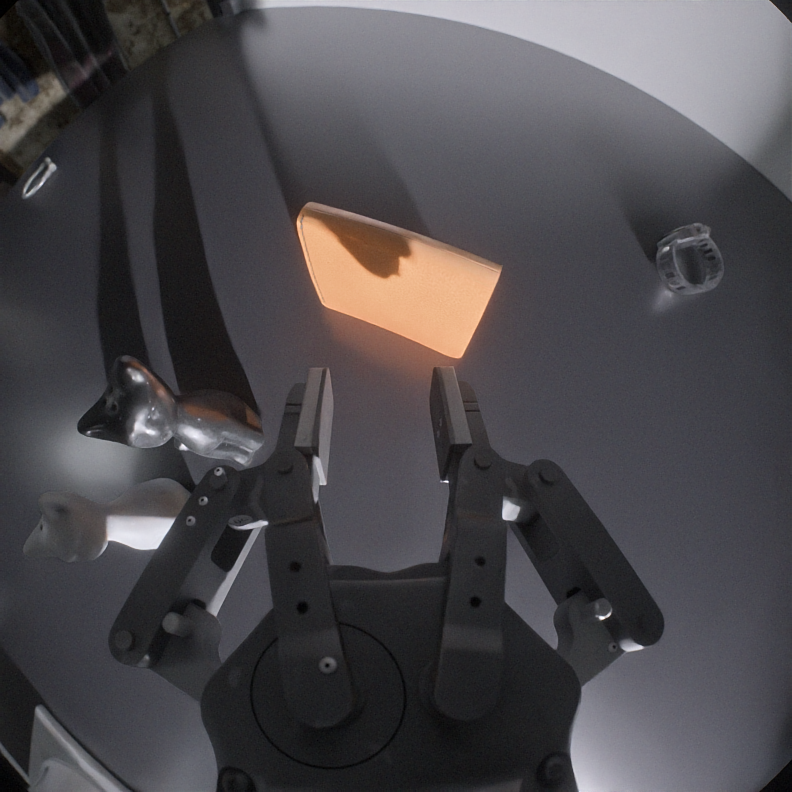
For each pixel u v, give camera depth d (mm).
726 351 217
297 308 229
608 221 247
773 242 252
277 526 72
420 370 216
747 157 289
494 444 204
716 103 259
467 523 73
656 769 128
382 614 63
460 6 337
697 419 204
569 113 290
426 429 207
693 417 204
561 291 229
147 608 57
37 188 296
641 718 147
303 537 70
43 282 251
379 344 221
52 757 115
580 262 236
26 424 212
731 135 282
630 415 206
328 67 318
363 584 68
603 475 197
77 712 145
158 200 265
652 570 179
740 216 259
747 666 145
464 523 73
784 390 206
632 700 153
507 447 203
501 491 85
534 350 218
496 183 256
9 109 508
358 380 215
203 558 71
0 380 224
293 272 236
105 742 139
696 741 131
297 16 390
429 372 216
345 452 205
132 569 185
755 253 246
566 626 66
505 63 320
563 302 227
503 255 237
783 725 111
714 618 164
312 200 254
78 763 119
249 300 232
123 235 257
